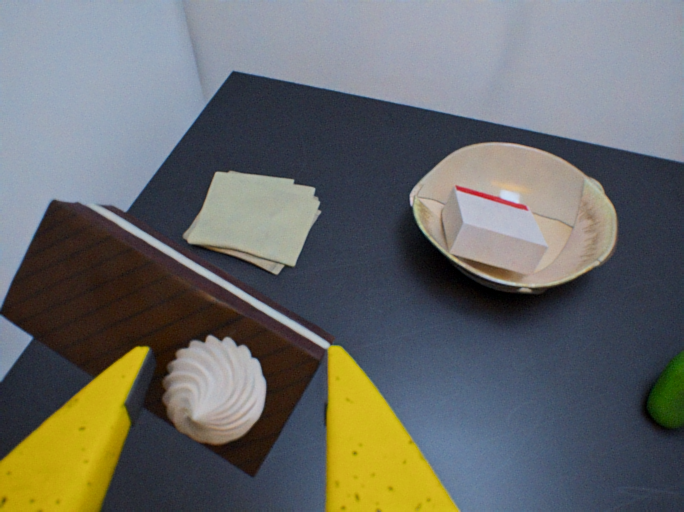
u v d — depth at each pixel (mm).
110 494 467
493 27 814
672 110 880
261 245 631
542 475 485
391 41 890
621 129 938
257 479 478
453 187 627
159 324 188
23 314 194
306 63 982
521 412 523
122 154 918
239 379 167
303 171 732
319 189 711
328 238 658
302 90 850
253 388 171
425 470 137
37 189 747
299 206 681
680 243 665
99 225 191
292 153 754
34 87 693
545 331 581
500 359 559
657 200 712
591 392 537
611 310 600
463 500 470
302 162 743
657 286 622
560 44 858
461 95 926
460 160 674
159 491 470
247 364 173
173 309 187
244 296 206
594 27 820
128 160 939
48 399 520
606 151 773
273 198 687
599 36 827
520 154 680
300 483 477
